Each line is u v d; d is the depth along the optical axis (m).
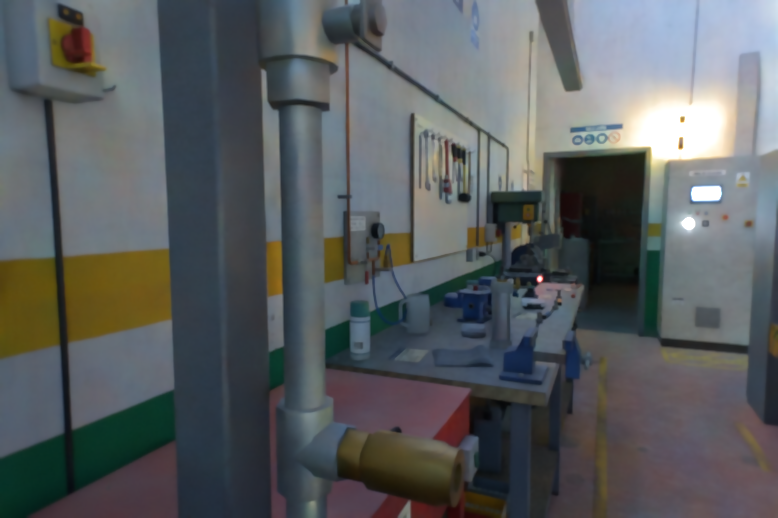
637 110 5.537
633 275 9.822
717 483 2.577
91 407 0.891
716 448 2.962
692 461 2.802
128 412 0.959
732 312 4.961
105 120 0.896
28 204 0.784
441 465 0.211
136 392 0.973
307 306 0.234
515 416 1.379
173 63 0.240
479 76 3.387
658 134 5.475
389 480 0.216
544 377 1.423
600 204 10.523
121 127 0.925
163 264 1.020
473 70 3.236
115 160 0.916
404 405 1.188
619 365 4.588
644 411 3.508
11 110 0.760
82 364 0.872
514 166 4.768
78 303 0.861
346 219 1.698
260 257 0.265
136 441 0.978
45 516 0.761
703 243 5.010
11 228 0.764
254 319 0.262
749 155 5.088
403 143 2.182
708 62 5.247
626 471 2.684
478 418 2.226
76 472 0.871
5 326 0.761
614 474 2.652
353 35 0.218
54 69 0.741
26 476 0.798
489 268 3.896
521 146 5.101
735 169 4.858
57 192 0.807
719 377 4.263
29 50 0.727
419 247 2.355
